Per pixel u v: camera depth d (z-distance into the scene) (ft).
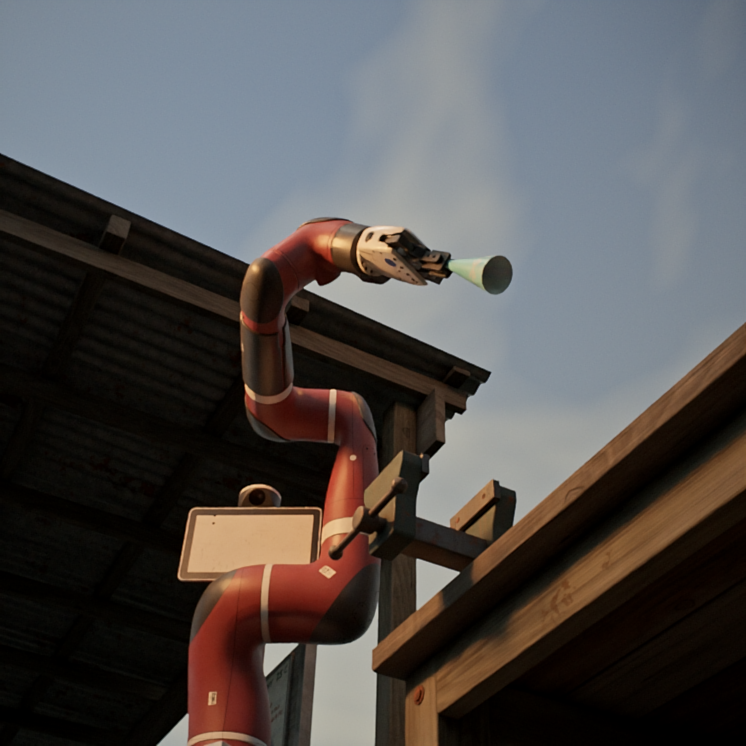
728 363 3.254
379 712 9.146
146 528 13.896
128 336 11.797
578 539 3.954
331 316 11.316
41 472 13.709
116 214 10.510
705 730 5.136
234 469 13.380
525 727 4.700
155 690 17.286
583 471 3.778
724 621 4.367
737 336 3.262
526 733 4.681
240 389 11.932
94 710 18.541
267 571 5.750
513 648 4.061
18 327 11.814
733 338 3.276
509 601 4.210
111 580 15.037
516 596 4.175
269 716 5.621
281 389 6.176
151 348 11.909
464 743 4.392
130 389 12.409
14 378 11.645
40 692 17.740
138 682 17.228
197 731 5.436
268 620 5.625
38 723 18.227
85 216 10.586
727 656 4.586
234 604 5.655
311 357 11.092
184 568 6.232
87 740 18.460
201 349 11.855
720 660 4.614
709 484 3.366
